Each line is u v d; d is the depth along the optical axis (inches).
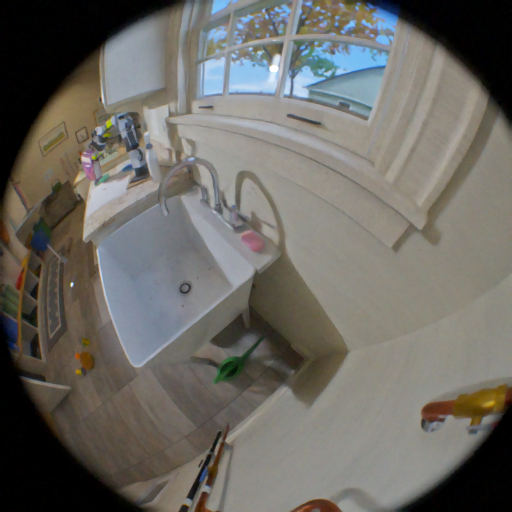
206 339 23.73
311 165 11.50
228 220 22.50
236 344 44.32
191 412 30.17
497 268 3.82
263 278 32.19
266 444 15.24
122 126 15.17
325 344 29.97
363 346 21.06
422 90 2.83
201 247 32.30
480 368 2.67
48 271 36.02
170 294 28.41
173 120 18.34
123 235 22.08
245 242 21.05
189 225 30.93
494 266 4.05
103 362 29.66
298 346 41.09
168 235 31.03
